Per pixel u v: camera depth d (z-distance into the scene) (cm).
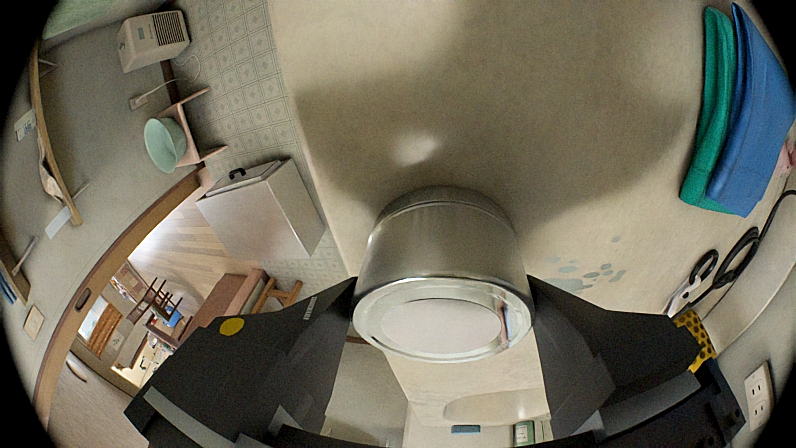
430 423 66.8
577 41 6.1
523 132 9.0
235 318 6.7
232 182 87.5
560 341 6.2
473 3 6.1
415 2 6.4
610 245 11.9
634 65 5.8
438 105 8.8
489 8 6.2
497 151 9.7
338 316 8.9
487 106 8.6
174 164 73.8
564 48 6.5
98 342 188.7
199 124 88.9
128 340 277.7
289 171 93.9
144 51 40.4
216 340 5.4
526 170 10.0
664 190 8.9
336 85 8.7
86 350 152.2
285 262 145.3
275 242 100.8
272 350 5.3
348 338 199.4
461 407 63.8
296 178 98.5
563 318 6.3
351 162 10.9
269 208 88.5
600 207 10.4
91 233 41.0
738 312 9.8
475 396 66.5
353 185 11.7
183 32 55.0
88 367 139.7
